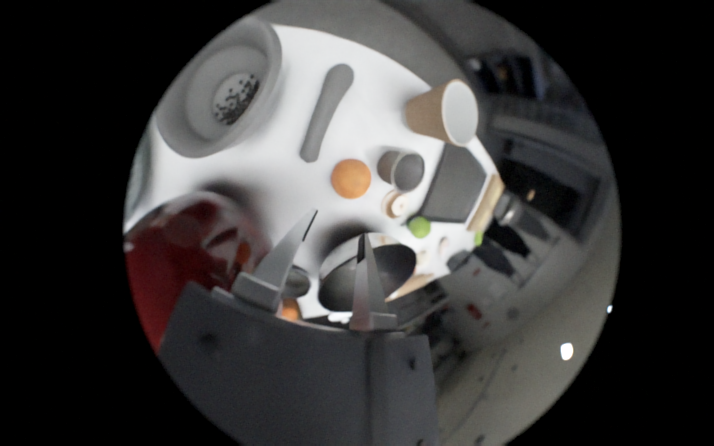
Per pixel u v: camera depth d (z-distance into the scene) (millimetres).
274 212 197
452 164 312
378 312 77
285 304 343
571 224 703
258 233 123
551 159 878
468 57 410
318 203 228
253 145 123
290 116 126
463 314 1828
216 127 62
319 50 73
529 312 846
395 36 352
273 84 51
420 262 483
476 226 615
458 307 1944
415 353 51
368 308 76
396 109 179
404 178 259
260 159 140
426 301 1929
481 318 1512
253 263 95
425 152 258
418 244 465
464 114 142
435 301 1954
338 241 299
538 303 763
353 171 189
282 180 176
